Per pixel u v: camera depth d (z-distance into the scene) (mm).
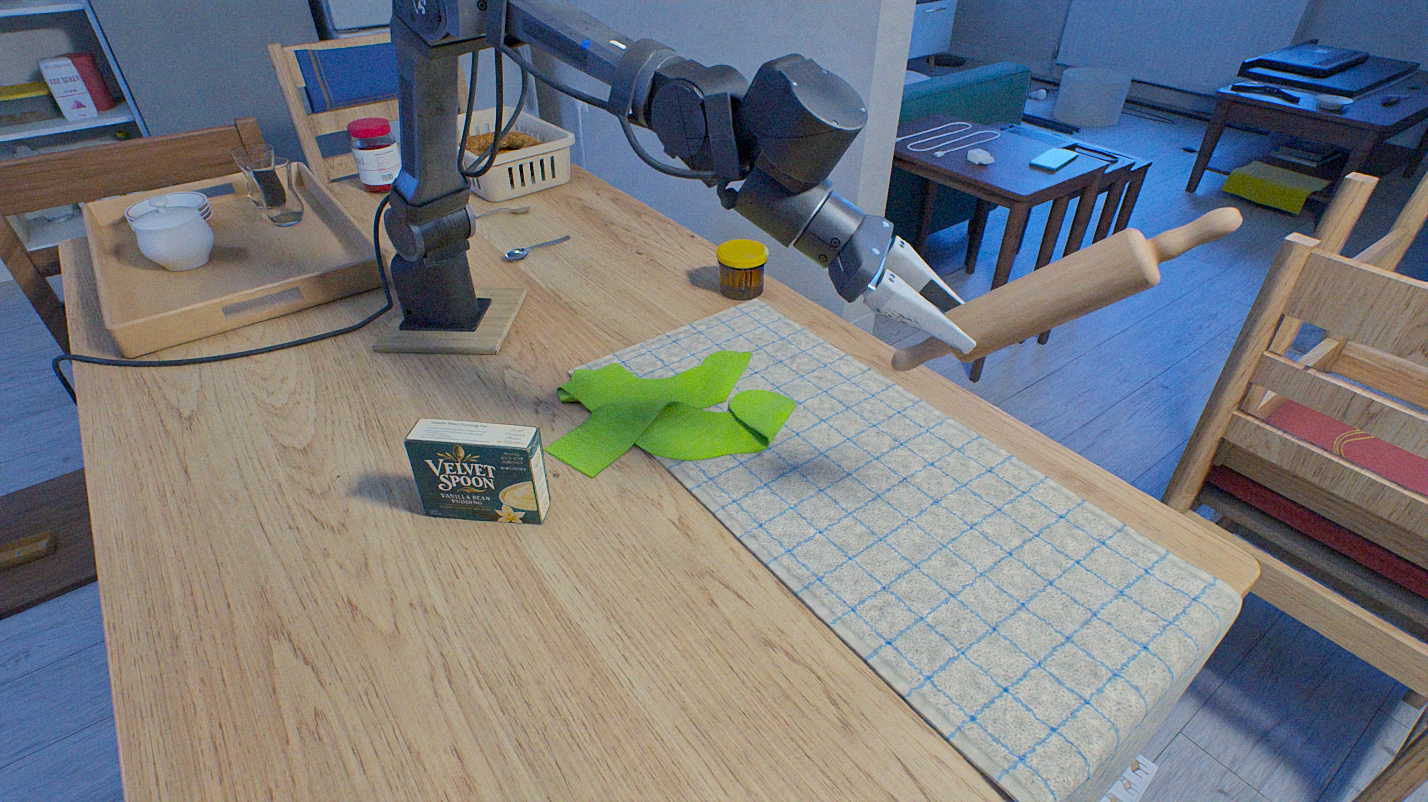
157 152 1224
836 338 915
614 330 931
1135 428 1961
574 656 561
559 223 1188
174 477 719
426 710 527
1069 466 729
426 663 557
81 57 2540
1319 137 2828
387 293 933
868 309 2270
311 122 1726
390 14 2603
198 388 835
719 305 980
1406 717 1318
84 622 1482
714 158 520
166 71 2392
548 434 769
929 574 618
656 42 547
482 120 1409
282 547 648
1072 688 535
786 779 488
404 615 591
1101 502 689
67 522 1674
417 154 768
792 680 545
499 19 592
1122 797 1209
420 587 613
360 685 542
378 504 689
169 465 733
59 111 2638
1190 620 578
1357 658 1412
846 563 627
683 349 889
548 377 850
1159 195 3226
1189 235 459
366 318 955
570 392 804
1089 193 1985
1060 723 513
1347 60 3139
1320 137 2826
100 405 810
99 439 764
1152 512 679
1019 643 565
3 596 1511
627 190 2973
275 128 2648
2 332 2352
